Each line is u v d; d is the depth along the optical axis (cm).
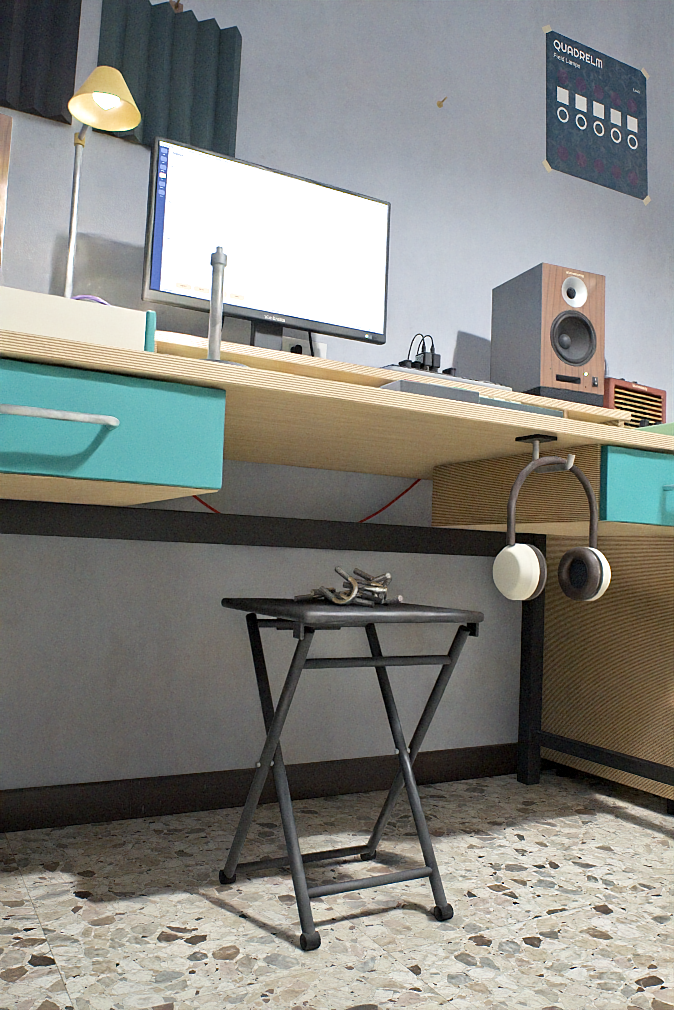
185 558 165.4
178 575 164.5
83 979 96.5
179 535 154.1
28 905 116.1
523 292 180.0
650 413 214.1
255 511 173.2
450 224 201.2
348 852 137.1
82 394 87.4
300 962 103.3
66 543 154.1
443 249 199.9
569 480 132.0
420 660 120.1
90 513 146.2
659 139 240.8
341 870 135.2
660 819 169.0
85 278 157.5
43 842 141.9
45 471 85.3
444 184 200.8
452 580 197.6
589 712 191.7
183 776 162.4
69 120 155.9
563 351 177.0
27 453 84.5
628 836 157.5
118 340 91.5
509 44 213.2
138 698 159.7
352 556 184.3
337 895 124.9
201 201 147.1
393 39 195.0
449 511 160.1
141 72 161.7
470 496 154.5
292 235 155.9
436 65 201.0
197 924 112.9
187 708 164.4
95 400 88.1
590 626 193.3
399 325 192.7
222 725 167.9
